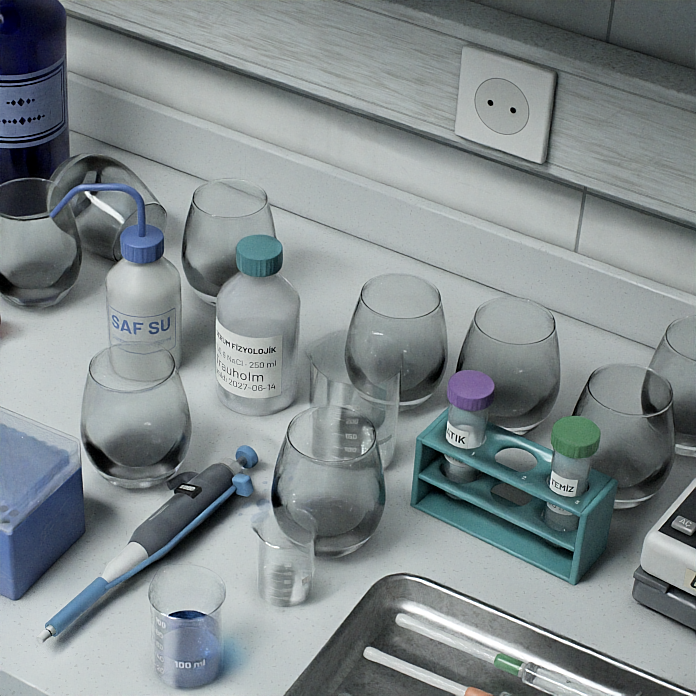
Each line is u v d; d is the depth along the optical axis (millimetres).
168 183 1728
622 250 1531
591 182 1452
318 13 1515
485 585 1301
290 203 1688
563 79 1417
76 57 1767
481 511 1360
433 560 1320
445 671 1230
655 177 1417
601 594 1300
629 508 1377
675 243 1498
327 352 1520
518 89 1433
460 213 1596
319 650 1242
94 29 1734
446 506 1363
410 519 1355
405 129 1592
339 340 1535
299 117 1650
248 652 1237
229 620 1261
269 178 1686
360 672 1226
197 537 1328
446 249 1613
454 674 1228
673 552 1240
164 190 1717
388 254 1646
